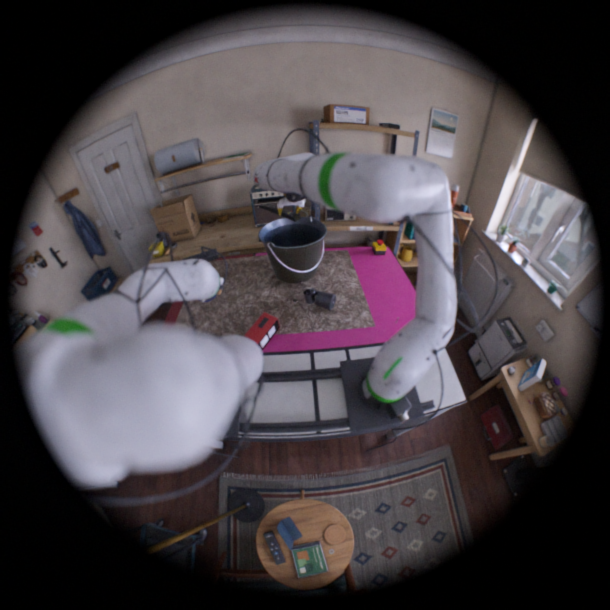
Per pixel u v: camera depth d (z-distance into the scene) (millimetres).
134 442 72
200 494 942
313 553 465
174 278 436
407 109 1119
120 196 1399
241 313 922
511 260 1253
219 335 839
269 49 792
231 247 1341
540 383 850
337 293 988
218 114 1110
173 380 88
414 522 767
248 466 1128
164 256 1345
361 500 934
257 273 1117
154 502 834
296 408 629
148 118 989
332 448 1220
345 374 671
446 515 750
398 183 258
